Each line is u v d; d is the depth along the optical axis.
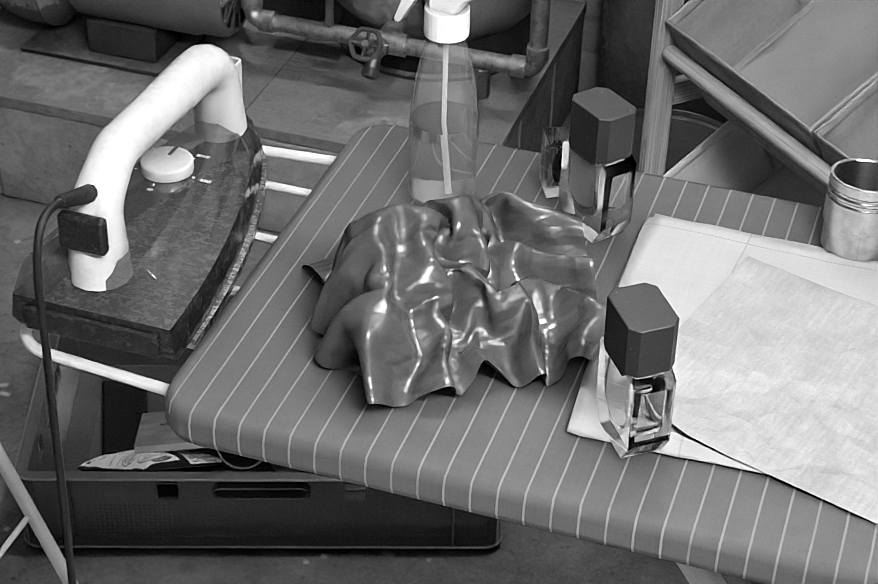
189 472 2.185
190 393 1.117
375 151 1.357
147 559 2.238
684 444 1.083
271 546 2.242
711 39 2.104
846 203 1.227
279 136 2.728
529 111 2.853
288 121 2.746
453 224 1.156
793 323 1.182
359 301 1.100
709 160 2.212
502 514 1.061
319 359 1.133
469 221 1.161
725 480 1.063
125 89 2.815
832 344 1.165
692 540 1.027
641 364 1.023
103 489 2.199
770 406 1.112
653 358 1.023
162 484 2.346
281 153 1.387
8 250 2.780
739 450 1.076
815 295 1.209
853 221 1.230
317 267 1.205
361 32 2.723
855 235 1.234
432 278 1.124
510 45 2.894
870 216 1.225
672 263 1.237
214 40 2.954
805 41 2.109
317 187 1.316
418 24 2.779
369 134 1.377
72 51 2.895
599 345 1.135
